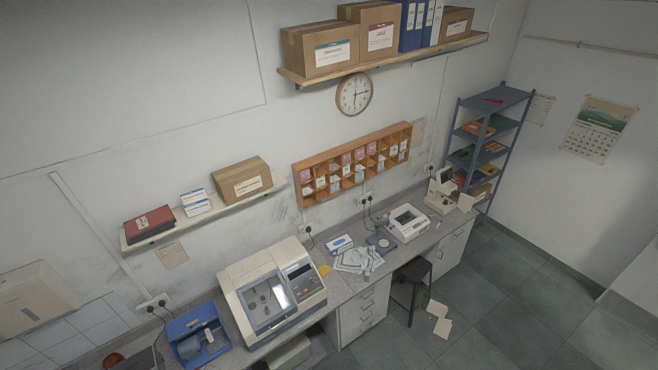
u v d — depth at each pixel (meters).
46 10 1.076
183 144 1.586
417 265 2.682
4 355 1.615
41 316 1.495
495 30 2.572
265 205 2.120
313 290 2.009
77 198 1.436
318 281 2.040
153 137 1.475
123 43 1.242
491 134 2.819
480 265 3.413
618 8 2.198
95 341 1.893
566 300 3.034
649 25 2.102
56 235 1.466
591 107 2.552
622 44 2.251
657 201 2.424
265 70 1.618
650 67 2.175
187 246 1.927
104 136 1.370
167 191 1.668
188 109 1.512
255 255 2.091
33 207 1.355
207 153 1.686
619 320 2.852
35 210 1.365
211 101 1.555
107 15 1.172
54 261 1.522
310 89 1.848
